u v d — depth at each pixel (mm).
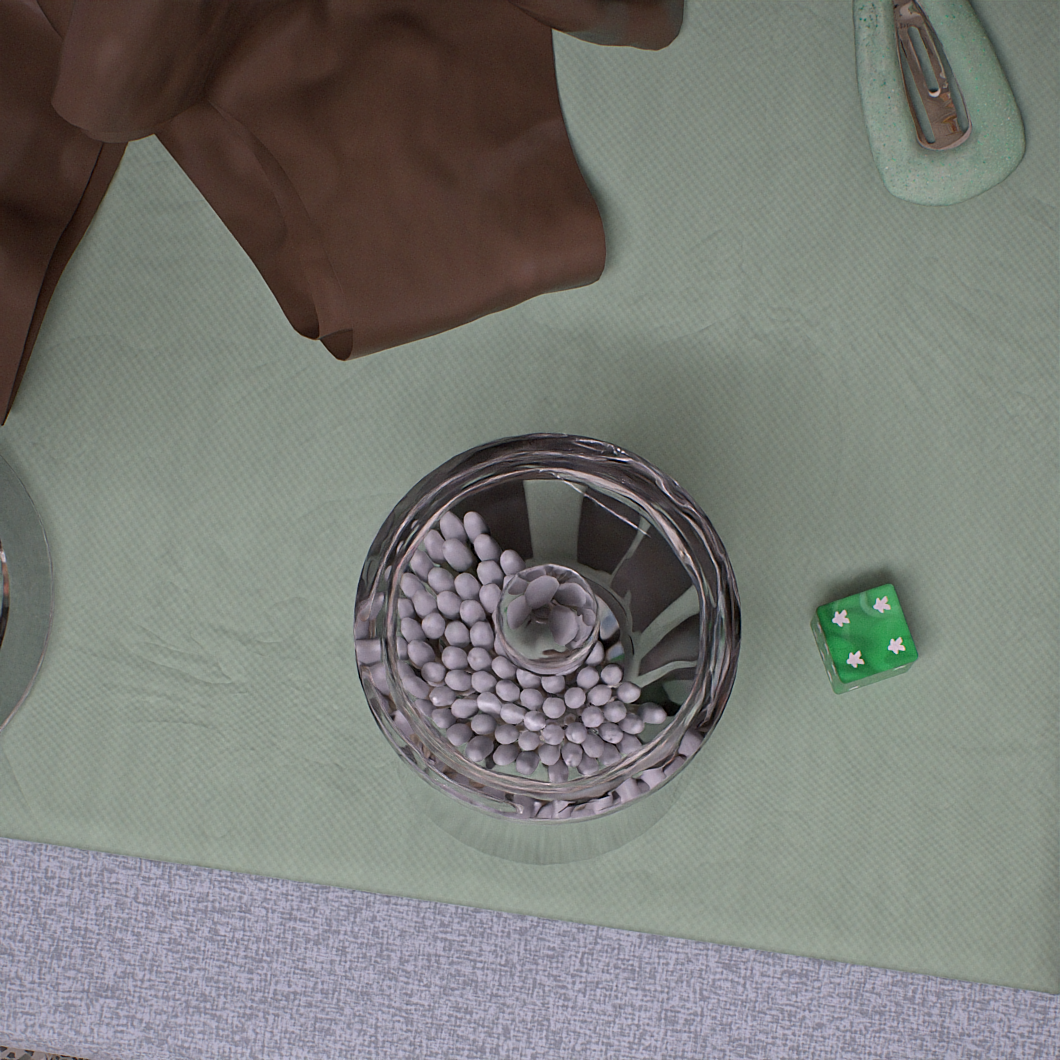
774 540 623
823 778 616
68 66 576
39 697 620
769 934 612
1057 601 621
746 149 635
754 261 632
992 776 616
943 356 629
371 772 617
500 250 614
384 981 612
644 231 633
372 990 612
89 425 628
